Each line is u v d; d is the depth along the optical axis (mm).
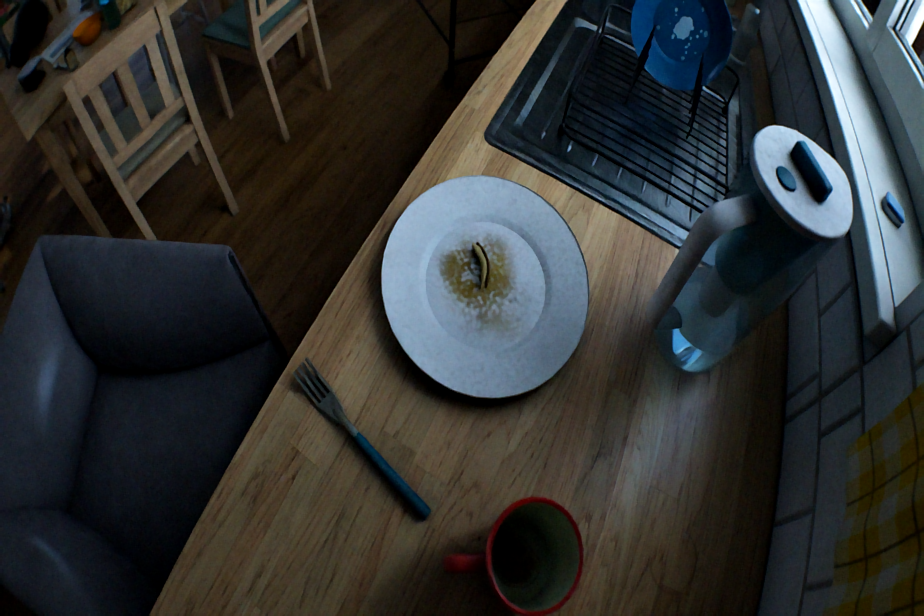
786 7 796
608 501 404
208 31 1620
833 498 291
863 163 401
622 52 786
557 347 470
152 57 1062
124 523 657
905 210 366
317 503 387
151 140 1268
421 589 356
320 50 1945
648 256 561
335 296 503
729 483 410
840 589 181
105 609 428
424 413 443
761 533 377
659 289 391
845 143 416
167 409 799
